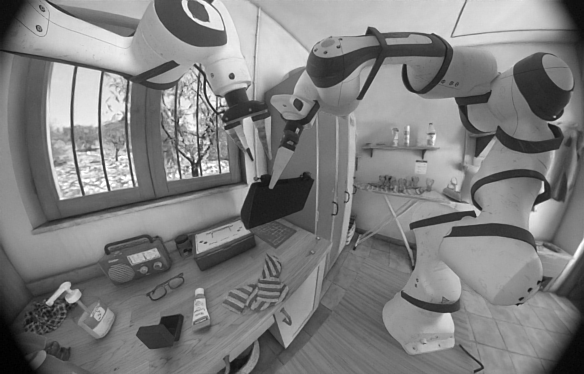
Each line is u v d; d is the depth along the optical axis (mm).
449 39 415
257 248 499
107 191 235
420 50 91
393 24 525
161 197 421
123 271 183
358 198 1597
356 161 1514
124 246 224
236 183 725
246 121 667
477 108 110
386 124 1193
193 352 107
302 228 681
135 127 293
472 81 86
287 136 237
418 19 397
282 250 491
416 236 204
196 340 132
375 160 1366
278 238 572
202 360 98
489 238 64
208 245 389
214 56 136
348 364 122
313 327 553
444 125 767
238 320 203
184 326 152
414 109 942
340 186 854
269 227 672
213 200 574
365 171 1478
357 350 147
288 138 235
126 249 217
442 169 851
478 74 73
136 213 303
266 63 687
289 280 341
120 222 252
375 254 1177
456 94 121
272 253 471
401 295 190
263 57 658
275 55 728
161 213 383
